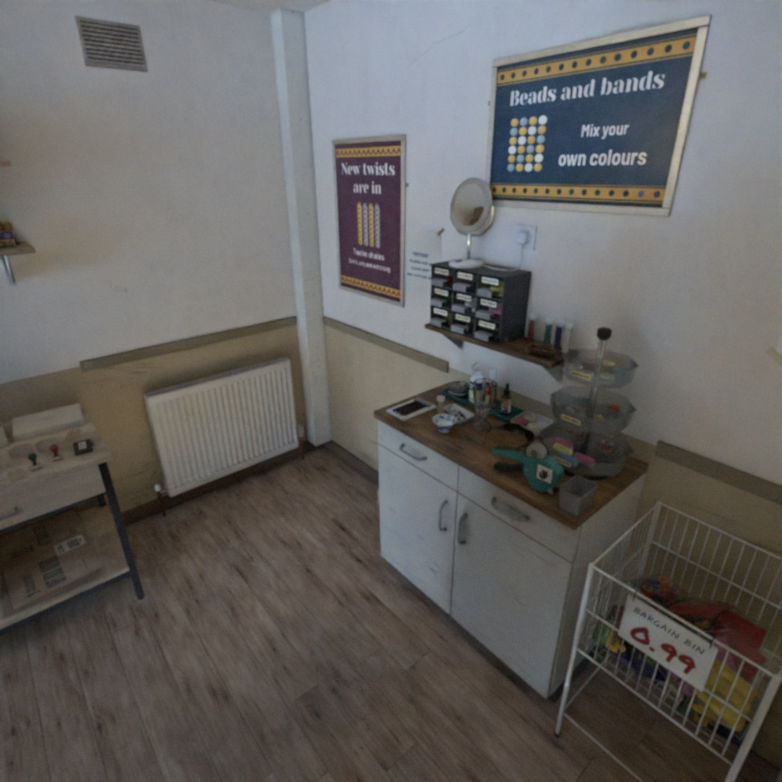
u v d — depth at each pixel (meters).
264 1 2.177
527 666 1.693
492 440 1.750
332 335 2.921
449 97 1.827
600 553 1.559
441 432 1.807
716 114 1.226
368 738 1.641
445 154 1.912
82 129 2.011
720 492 1.460
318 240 2.753
